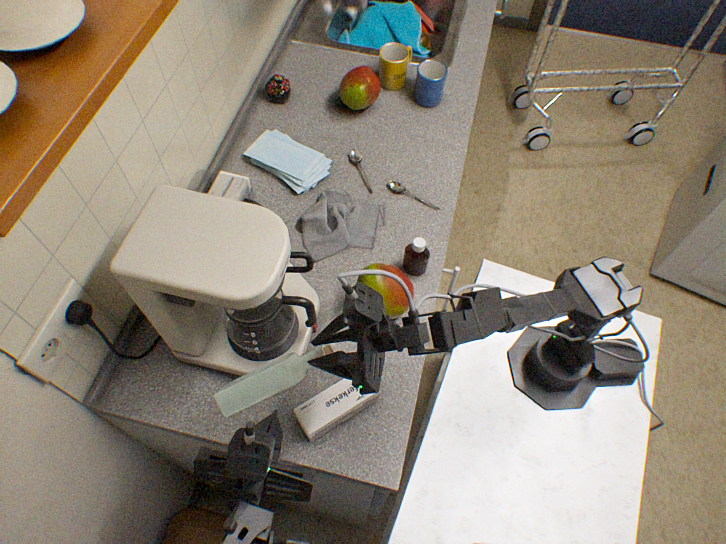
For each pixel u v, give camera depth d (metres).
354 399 0.941
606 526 1.064
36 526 0.914
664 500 1.762
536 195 2.425
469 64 1.506
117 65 0.544
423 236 1.194
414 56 1.514
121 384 1.000
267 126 1.359
